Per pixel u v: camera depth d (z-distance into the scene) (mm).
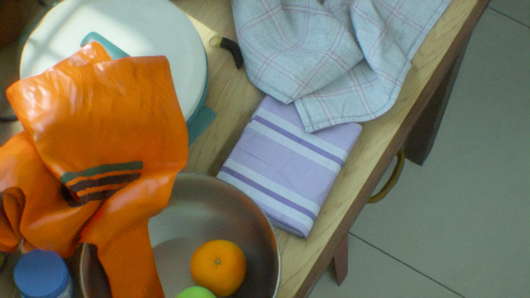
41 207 1356
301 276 1447
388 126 1538
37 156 1363
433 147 2358
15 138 1385
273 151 1500
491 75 2431
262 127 1514
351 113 1532
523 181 2330
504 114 2393
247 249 1444
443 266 2251
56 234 1334
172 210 1460
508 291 2232
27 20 1596
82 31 1477
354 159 1516
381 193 1579
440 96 2077
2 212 1349
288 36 1583
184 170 1505
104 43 1442
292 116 1521
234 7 1583
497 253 2264
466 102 2403
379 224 2285
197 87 1458
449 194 2315
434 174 2333
